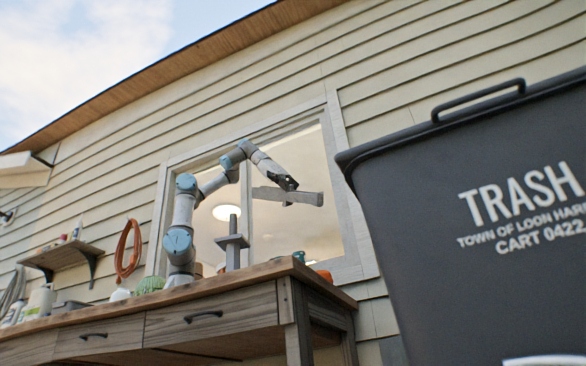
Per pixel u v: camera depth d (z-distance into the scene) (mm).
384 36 2067
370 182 739
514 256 560
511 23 1702
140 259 2090
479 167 649
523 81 623
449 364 538
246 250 1785
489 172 637
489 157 648
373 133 1759
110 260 2223
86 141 3156
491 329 531
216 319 971
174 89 2854
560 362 470
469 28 1799
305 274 958
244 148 1392
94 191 2681
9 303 2495
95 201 2617
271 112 2187
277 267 916
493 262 572
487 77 1624
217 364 1558
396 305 635
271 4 2393
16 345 1322
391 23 2083
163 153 2512
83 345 1155
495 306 543
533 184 588
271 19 2470
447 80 1709
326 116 1953
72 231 2352
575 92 621
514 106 658
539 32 1600
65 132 3380
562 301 503
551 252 536
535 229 561
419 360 570
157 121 2738
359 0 2320
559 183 571
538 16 1645
